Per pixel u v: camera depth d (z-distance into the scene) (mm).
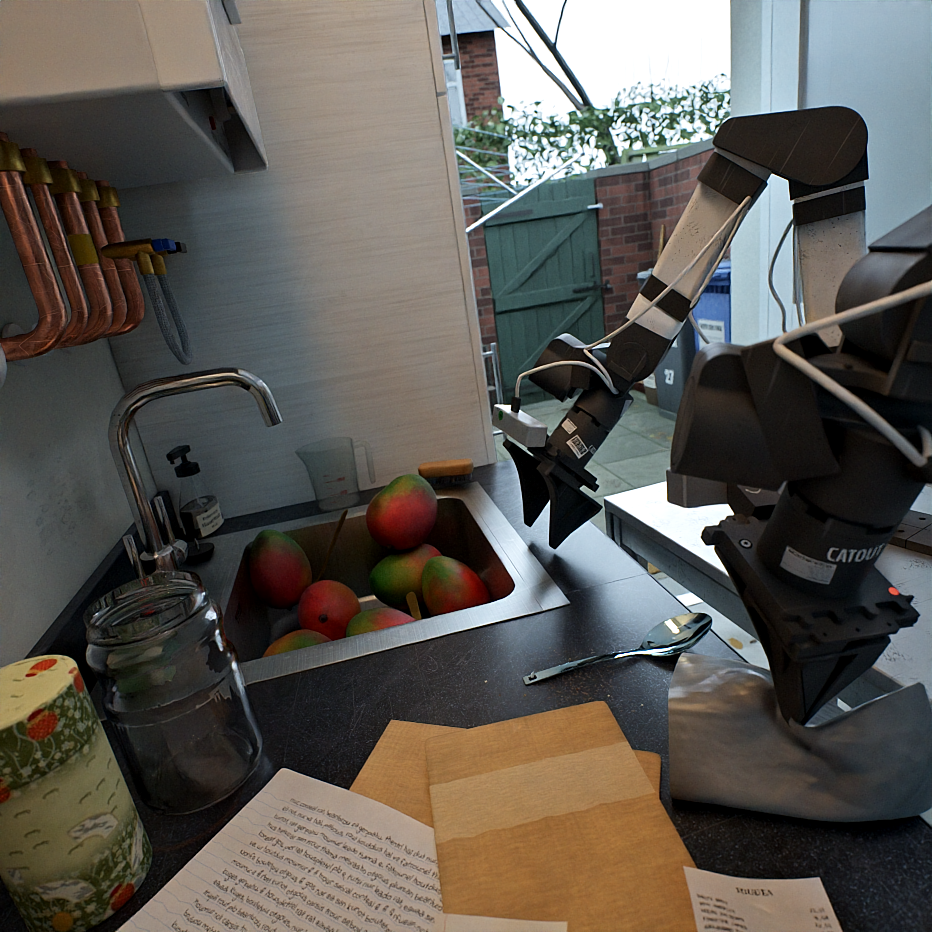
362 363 1044
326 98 921
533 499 813
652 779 425
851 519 312
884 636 348
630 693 514
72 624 639
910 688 362
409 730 505
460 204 1005
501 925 343
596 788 420
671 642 564
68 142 571
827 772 380
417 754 479
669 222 4776
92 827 378
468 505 957
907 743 361
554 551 773
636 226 5011
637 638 582
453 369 1079
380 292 1017
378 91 933
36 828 357
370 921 360
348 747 502
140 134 581
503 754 460
